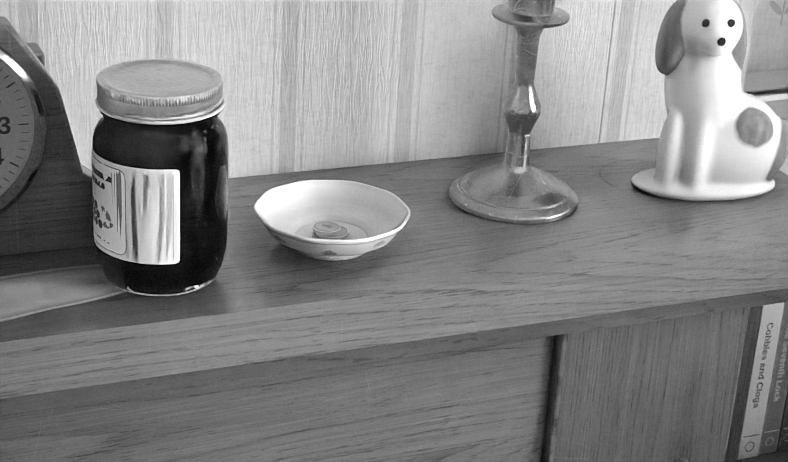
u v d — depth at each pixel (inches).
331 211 40.05
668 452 46.94
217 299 35.94
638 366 45.13
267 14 41.32
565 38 45.12
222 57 41.32
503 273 38.12
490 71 44.60
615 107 46.74
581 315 39.26
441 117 44.59
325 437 42.38
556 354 44.17
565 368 44.12
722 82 41.98
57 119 36.51
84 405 39.16
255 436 41.50
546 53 45.08
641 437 46.28
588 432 45.40
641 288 39.65
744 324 46.06
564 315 39.05
